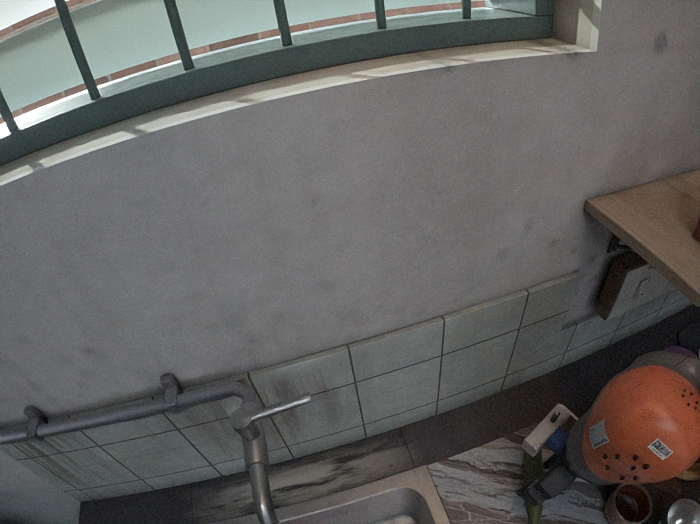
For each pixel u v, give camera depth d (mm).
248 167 378
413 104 378
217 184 381
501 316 617
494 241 525
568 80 398
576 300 676
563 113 424
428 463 700
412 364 634
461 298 581
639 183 531
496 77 379
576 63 386
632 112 445
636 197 506
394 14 1616
